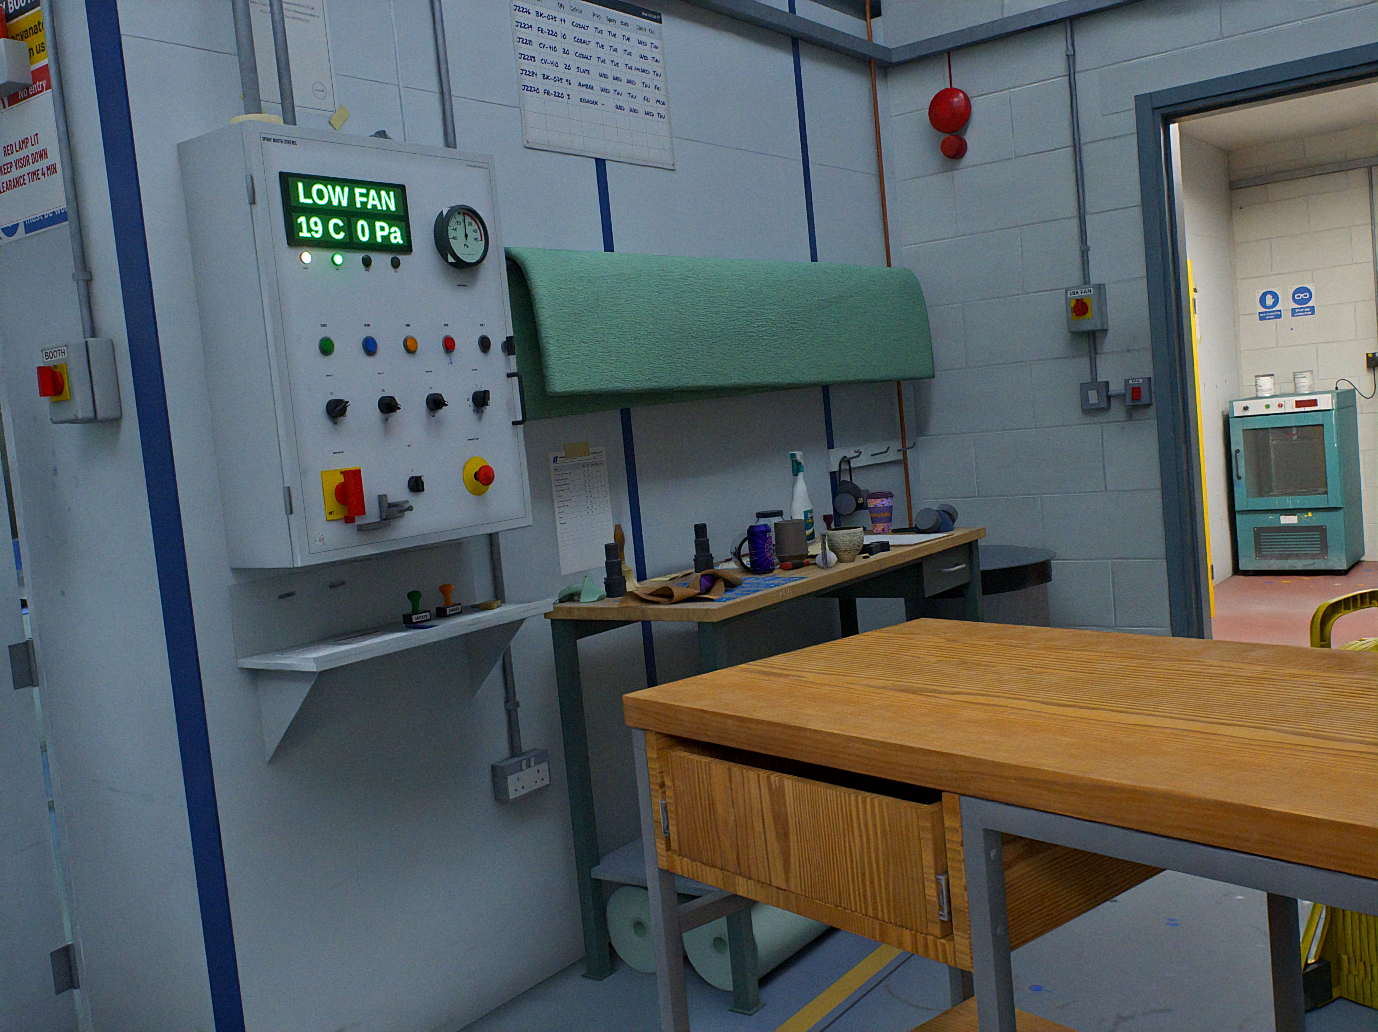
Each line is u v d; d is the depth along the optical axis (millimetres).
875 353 4244
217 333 2391
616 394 3339
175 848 2518
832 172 4296
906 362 4387
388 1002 2720
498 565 2982
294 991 2538
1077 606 4439
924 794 1499
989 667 1404
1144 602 4304
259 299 2308
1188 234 7521
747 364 3635
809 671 1475
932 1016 2727
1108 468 4323
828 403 4224
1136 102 4121
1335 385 8072
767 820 1276
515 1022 2885
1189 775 965
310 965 2569
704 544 3349
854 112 4428
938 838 1117
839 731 1193
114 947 2698
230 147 2306
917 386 4692
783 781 1251
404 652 2785
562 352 3005
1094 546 4381
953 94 4423
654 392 3465
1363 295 7925
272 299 2298
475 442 2677
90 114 2399
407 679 2789
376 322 2481
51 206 2505
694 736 1355
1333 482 7553
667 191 3577
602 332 3128
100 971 2743
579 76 3294
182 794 2482
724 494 3746
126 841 2621
